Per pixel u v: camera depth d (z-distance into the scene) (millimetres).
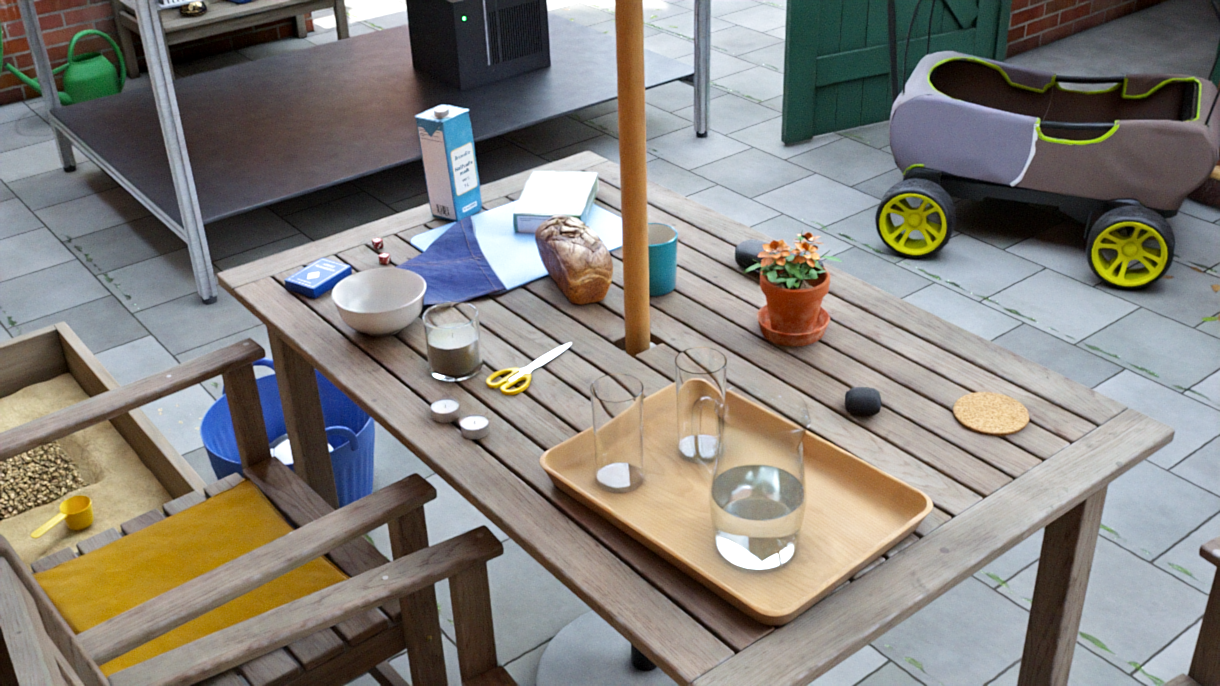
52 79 4369
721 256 2211
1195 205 4000
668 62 4600
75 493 2683
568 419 1806
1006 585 2568
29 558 2513
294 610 1624
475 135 4073
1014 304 3517
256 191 3761
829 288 2100
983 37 4628
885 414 1790
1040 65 5120
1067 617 1889
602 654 2346
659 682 2277
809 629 1437
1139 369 3219
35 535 2498
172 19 5028
